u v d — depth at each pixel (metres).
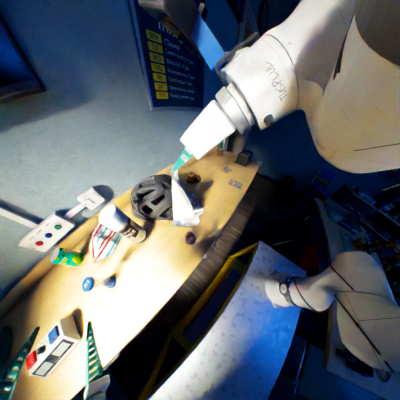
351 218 0.461
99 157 0.264
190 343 0.421
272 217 1.415
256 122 0.084
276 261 0.390
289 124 1.127
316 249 0.372
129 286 0.226
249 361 0.136
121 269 0.257
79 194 0.253
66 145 0.156
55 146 0.132
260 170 2.154
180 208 0.309
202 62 0.278
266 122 0.070
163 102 0.318
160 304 0.203
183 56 0.214
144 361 0.329
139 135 0.348
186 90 0.347
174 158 0.606
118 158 0.330
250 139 1.825
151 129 0.374
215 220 0.404
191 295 0.784
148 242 0.334
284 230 1.242
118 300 0.191
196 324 0.479
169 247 0.326
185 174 0.640
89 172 0.256
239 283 0.354
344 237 0.399
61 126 0.122
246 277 0.359
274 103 0.053
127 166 0.384
